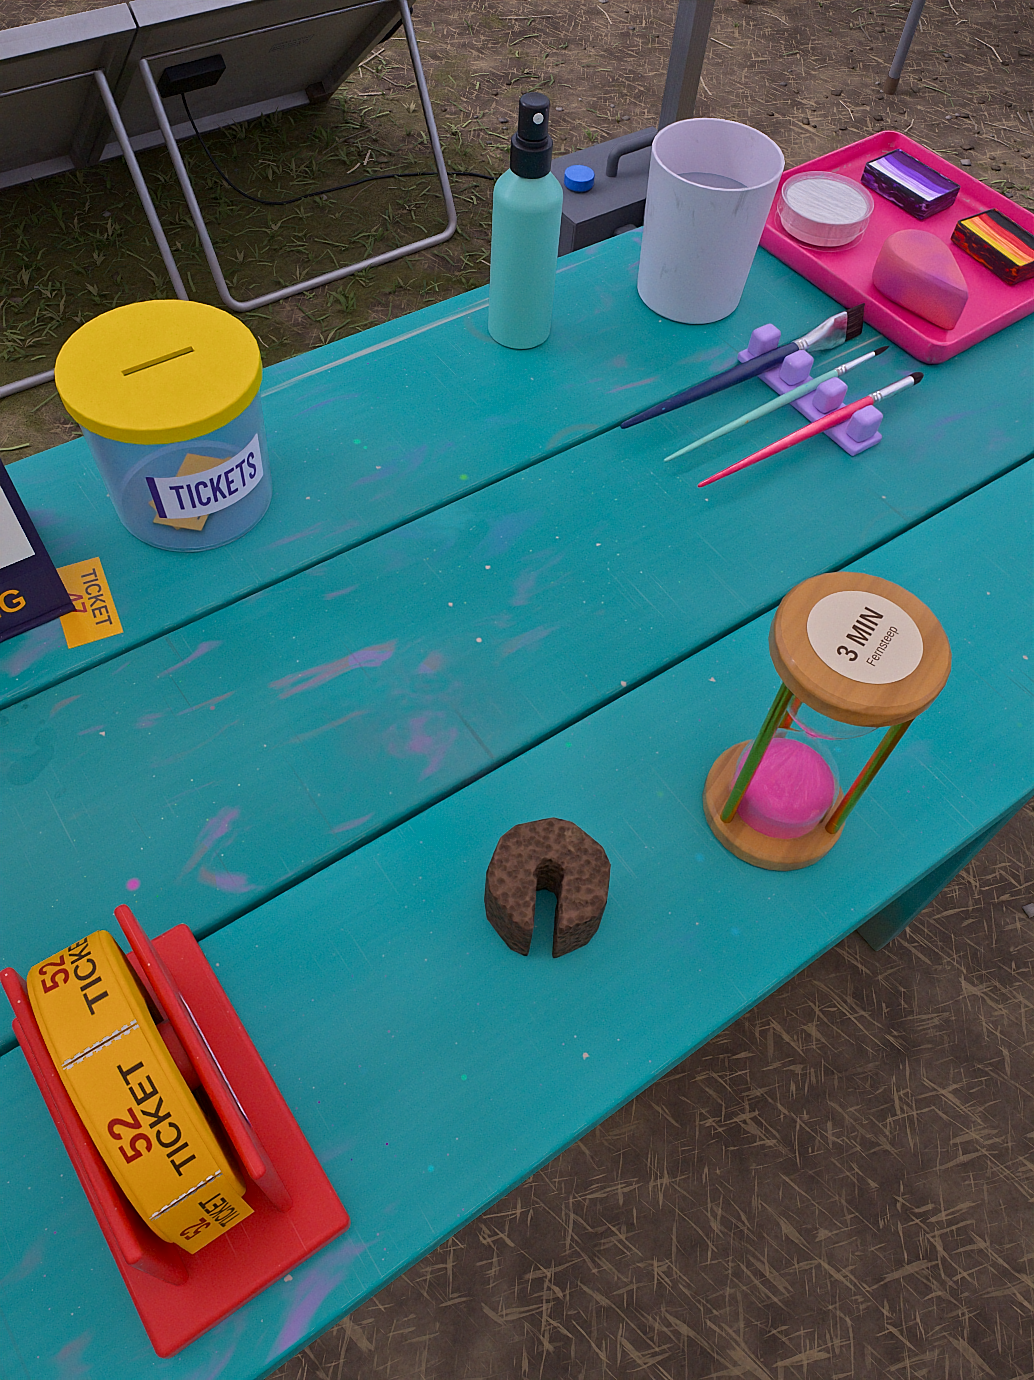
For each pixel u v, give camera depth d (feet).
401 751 1.561
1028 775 1.602
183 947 1.336
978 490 1.947
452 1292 3.285
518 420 1.975
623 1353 3.222
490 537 1.807
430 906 1.428
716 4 8.335
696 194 1.922
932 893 3.537
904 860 1.509
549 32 7.913
